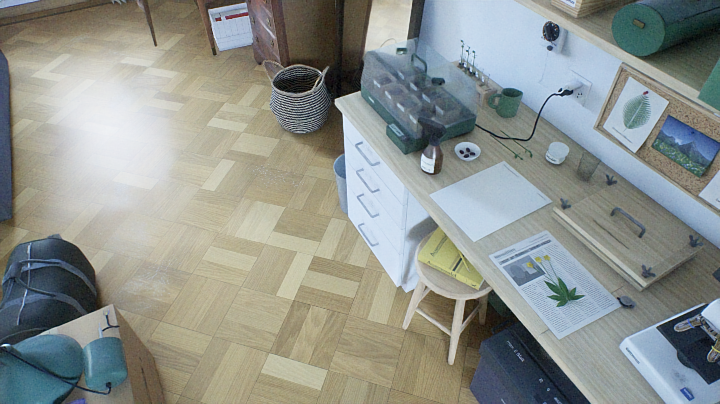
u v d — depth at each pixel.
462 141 1.588
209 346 1.909
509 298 1.168
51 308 1.701
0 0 3.895
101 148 2.785
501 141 1.584
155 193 2.518
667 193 1.345
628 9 0.966
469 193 1.417
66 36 3.754
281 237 2.294
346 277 2.127
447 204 1.388
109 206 2.458
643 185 1.406
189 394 1.777
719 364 0.913
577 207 1.314
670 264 1.177
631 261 1.185
